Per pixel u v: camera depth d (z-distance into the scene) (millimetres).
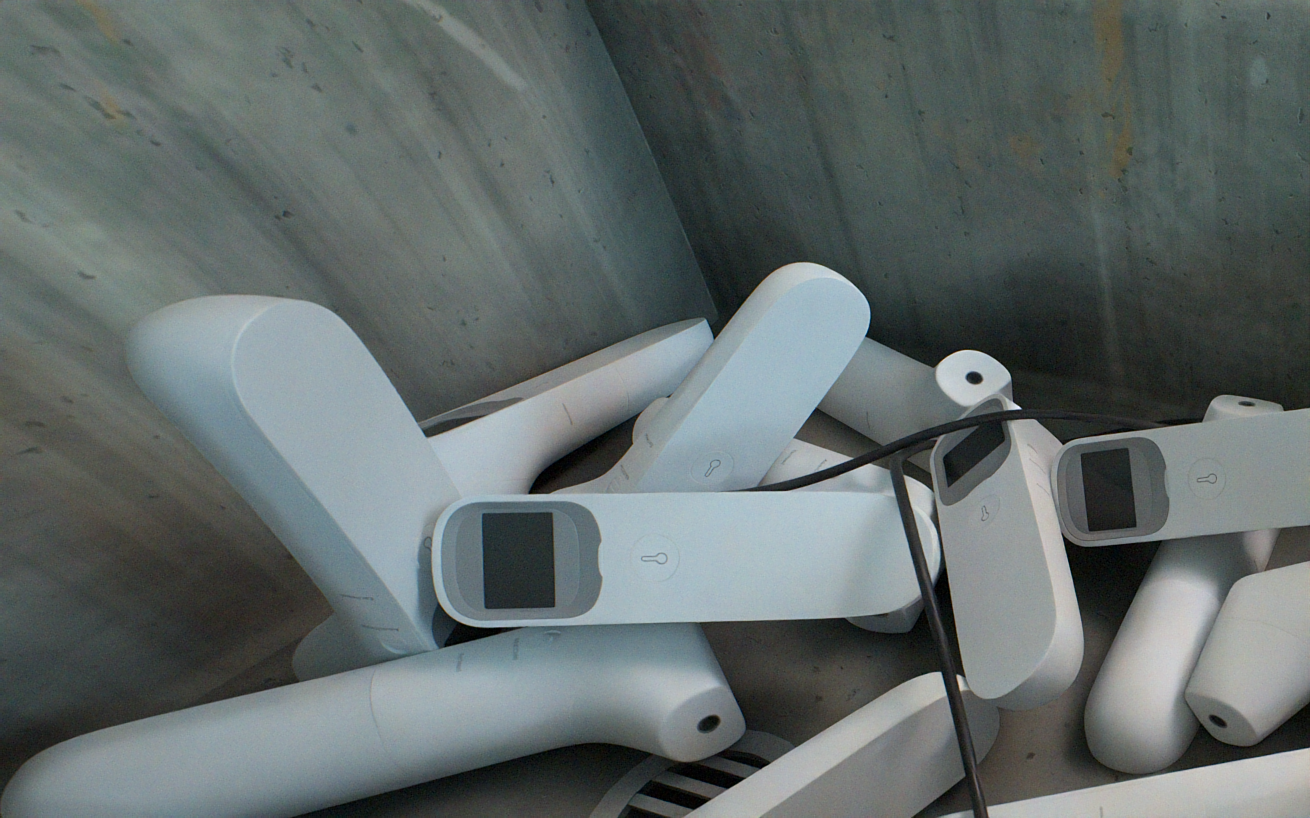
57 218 332
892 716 309
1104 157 408
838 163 448
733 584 321
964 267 464
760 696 367
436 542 319
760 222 482
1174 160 400
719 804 293
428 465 324
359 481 300
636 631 337
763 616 322
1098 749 344
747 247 494
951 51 399
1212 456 363
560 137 436
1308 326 430
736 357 356
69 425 339
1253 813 298
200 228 350
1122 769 345
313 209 370
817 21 408
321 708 319
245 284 360
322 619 390
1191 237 419
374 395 303
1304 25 360
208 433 274
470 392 423
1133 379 476
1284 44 361
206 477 362
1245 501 360
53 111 330
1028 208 434
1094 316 459
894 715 309
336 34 369
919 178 440
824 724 359
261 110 357
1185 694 340
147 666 363
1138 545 418
